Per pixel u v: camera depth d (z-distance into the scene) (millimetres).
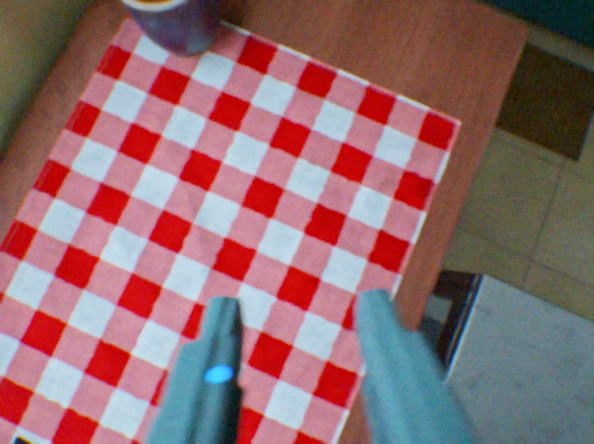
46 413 293
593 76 1293
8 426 291
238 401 102
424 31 345
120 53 332
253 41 337
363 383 107
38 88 347
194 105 328
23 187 315
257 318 307
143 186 318
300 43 340
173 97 328
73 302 304
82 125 323
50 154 319
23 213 312
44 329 301
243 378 301
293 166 324
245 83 332
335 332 308
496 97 339
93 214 314
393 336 94
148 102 327
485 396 360
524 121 1263
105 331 302
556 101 1276
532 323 370
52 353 299
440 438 68
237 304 115
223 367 87
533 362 366
